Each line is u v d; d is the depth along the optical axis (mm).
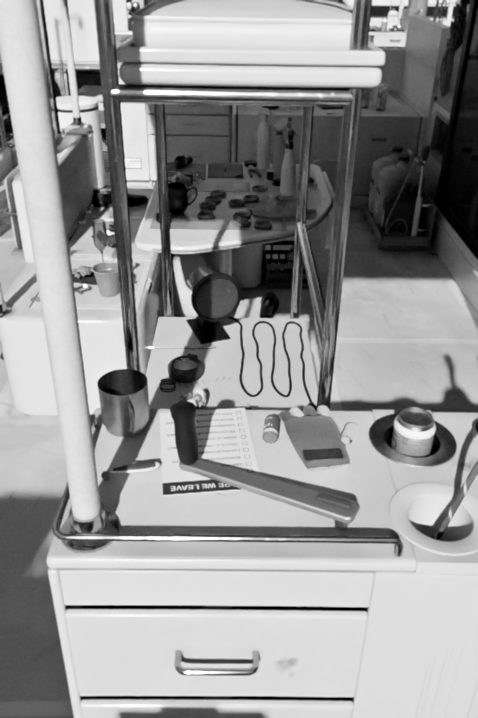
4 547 2120
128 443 1101
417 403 2836
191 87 938
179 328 1736
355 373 3032
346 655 973
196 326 1734
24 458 2490
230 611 934
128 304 1104
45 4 5795
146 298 2659
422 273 4003
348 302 3654
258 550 908
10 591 1977
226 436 1119
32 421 2688
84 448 840
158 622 935
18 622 1887
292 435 1094
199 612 932
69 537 882
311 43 921
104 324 2486
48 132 649
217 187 2984
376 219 4473
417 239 4251
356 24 896
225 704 1037
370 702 1053
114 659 976
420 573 906
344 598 932
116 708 1036
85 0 5780
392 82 5443
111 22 896
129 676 996
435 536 997
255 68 916
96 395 2648
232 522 952
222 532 935
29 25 599
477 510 979
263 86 930
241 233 2502
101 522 910
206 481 1023
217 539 884
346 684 1007
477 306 3543
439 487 1019
